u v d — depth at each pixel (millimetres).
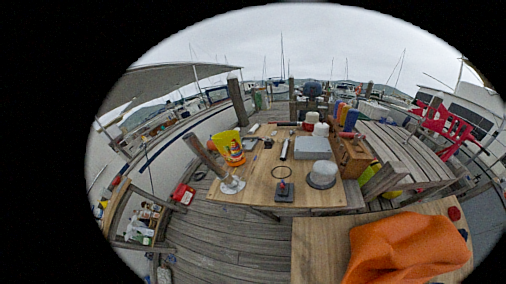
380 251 145
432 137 1311
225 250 667
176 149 1223
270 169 340
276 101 4871
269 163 359
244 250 702
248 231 854
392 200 602
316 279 164
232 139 267
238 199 260
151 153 781
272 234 854
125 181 257
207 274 403
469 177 649
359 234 220
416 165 284
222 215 946
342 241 257
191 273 344
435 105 1272
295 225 299
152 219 474
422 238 122
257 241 789
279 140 462
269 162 363
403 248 128
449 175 249
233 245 724
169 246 499
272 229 892
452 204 288
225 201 255
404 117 3164
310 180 299
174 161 1206
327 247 245
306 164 358
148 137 2008
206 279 348
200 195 1093
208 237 734
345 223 301
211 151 1731
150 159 774
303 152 345
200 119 1607
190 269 380
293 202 262
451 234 82
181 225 754
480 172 767
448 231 95
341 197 273
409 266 86
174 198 786
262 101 3107
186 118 1269
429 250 85
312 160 373
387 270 138
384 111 2819
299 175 325
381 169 234
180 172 1335
